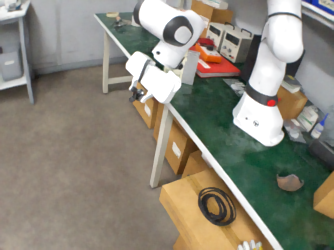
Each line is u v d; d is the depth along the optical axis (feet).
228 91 3.187
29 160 4.763
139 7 1.912
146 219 4.269
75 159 5.083
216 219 2.633
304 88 3.719
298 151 2.423
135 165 5.271
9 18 4.262
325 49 3.094
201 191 2.876
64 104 6.533
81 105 6.619
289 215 1.724
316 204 1.757
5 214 3.594
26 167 4.596
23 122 5.654
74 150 5.280
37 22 6.328
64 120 6.009
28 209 3.847
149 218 4.296
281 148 2.415
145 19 1.906
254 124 2.503
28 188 4.209
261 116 2.396
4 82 5.769
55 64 7.720
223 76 3.519
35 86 7.036
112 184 4.765
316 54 3.295
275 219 1.686
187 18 1.881
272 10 1.812
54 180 4.529
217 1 4.430
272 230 1.600
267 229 1.614
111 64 8.867
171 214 3.025
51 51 7.307
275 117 2.390
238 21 4.812
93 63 8.489
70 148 5.303
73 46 7.632
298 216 1.719
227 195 2.868
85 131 5.830
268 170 2.122
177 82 2.205
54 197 4.219
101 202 4.380
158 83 2.256
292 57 1.791
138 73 2.372
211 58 3.572
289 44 1.720
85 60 8.256
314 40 3.247
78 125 5.955
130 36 4.315
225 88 3.240
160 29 1.826
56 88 7.106
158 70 2.296
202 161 4.340
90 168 4.975
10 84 5.730
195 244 2.565
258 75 2.287
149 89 2.305
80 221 3.959
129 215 4.275
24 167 4.582
